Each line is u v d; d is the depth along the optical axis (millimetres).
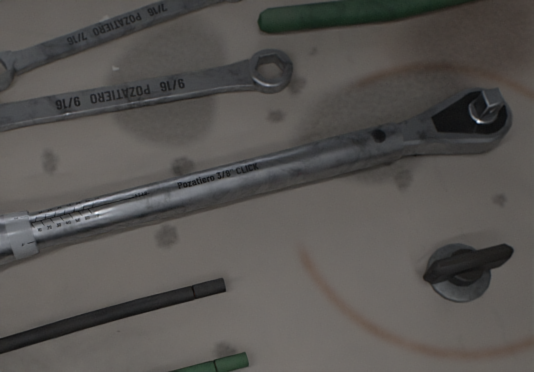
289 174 351
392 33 392
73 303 352
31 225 340
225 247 359
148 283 355
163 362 343
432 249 357
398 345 344
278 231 361
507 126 358
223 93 384
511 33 391
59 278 356
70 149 376
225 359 336
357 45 391
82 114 377
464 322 347
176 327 348
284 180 353
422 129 357
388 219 362
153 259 358
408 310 349
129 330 348
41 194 369
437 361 342
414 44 390
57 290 354
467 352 343
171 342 346
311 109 380
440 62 387
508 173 368
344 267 355
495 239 358
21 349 346
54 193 369
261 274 355
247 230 362
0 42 395
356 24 394
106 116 381
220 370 335
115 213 344
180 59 390
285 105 381
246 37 393
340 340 345
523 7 396
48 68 390
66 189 369
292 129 377
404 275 354
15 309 352
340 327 347
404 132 357
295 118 379
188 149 375
